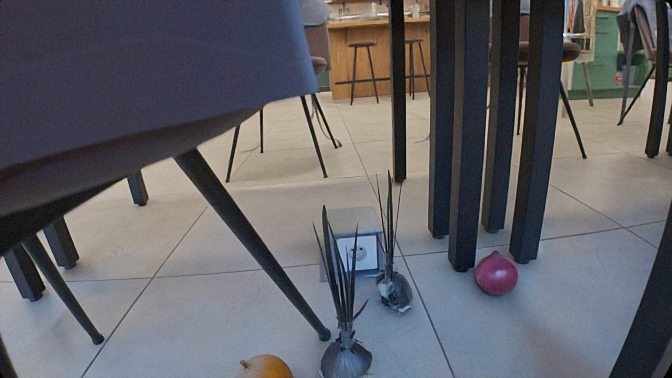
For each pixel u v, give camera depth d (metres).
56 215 0.138
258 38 0.121
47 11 0.064
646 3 1.532
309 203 1.099
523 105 2.734
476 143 0.576
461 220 0.628
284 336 0.555
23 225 0.119
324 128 2.422
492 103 0.720
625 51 1.790
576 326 0.500
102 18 0.074
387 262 0.584
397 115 1.123
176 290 0.700
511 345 0.487
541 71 0.536
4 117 0.065
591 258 0.666
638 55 2.832
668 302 0.197
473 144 0.577
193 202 1.202
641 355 0.220
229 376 0.482
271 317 0.602
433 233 0.798
